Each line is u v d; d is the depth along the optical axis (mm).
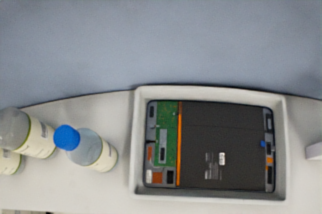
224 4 153
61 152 363
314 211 311
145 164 339
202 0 151
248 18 167
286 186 295
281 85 296
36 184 369
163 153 334
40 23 167
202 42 219
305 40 178
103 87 341
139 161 342
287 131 295
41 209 367
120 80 320
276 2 136
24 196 372
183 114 329
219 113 323
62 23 174
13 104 360
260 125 315
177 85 339
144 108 342
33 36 185
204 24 186
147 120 339
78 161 286
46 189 366
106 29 195
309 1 123
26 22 159
